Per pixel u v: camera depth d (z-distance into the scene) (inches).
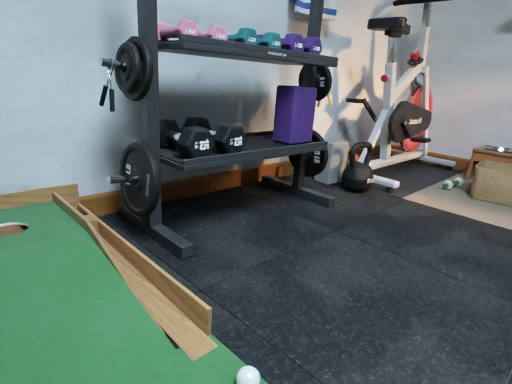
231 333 29.71
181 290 30.66
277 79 69.65
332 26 77.10
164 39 42.36
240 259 41.70
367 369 27.02
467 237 52.67
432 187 78.55
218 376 25.18
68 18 42.26
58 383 23.28
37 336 25.85
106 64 36.05
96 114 47.39
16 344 25.04
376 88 97.57
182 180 59.70
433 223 57.13
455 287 39.13
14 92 40.52
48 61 41.99
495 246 50.32
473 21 89.89
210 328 28.91
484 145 89.64
